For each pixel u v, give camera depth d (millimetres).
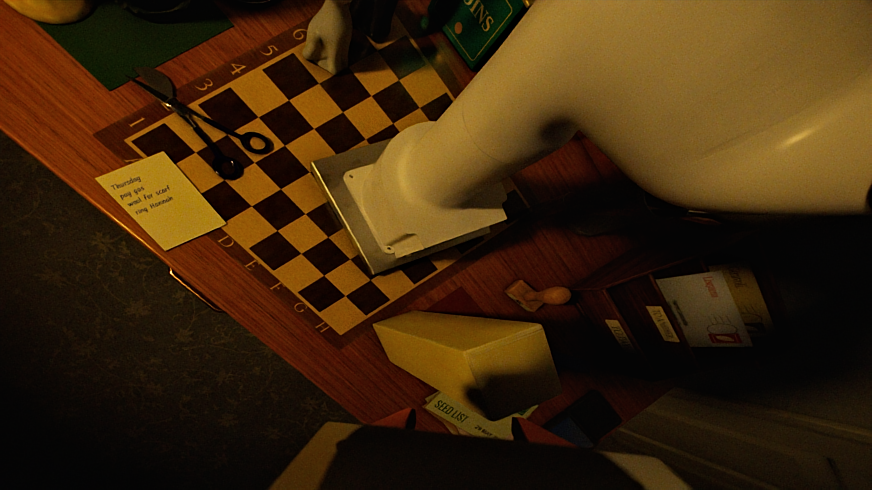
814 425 513
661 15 105
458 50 354
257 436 1160
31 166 864
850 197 110
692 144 133
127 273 965
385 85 348
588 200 398
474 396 217
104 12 284
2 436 976
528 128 165
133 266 965
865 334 376
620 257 457
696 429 780
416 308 409
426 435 58
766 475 730
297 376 1149
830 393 464
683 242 401
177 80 306
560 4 118
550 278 446
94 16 283
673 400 746
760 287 376
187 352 1049
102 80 293
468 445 52
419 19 343
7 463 993
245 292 358
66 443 1020
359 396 415
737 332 395
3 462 990
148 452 1083
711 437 763
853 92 109
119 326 989
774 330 399
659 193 166
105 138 302
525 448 51
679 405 745
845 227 317
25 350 945
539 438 114
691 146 134
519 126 165
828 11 99
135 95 301
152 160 312
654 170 152
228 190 334
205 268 344
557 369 456
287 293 368
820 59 105
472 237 388
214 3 300
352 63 337
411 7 339
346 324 391
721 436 733
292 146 339
